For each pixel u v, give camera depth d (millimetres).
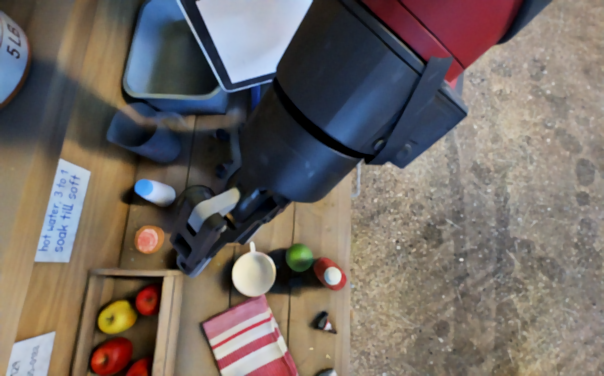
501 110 1776
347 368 679
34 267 532
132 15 781
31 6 329
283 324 707
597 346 1463
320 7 129
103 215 701
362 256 1612
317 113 140
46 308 559
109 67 703
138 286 731
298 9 308
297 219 765
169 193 765
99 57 670
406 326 1520
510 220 1623
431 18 109
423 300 1545
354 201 1684
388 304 1548
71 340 621
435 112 152
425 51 117
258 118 166
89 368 654
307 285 725
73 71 331
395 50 117
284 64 148
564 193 1646
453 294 1546
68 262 606
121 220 767
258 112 167
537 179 1670
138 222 780
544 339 1480
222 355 684
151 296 669
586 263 1555
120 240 766
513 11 112
